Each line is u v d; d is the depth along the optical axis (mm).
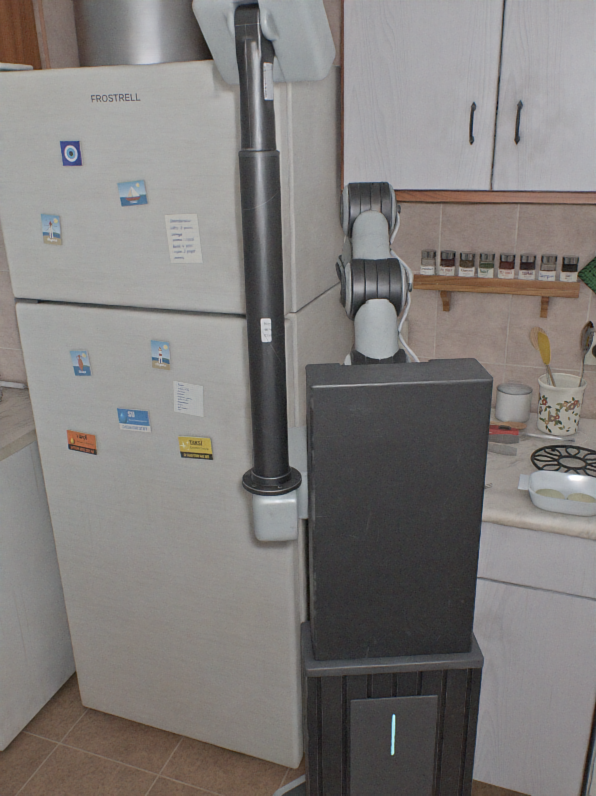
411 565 1048
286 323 1499
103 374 1691
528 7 1422
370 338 1124
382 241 1172
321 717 1130
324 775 1168
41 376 1760
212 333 1548
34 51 1860
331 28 1873
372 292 1128
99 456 1785
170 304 1559
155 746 2082
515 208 1868
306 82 1451
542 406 1878
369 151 1626
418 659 1100
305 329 1606
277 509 1036
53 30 1889
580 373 1956
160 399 1658
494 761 1791
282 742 1911
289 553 1686
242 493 1669
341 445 972
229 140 1384
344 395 946
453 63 1504
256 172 891
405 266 1183
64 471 1845
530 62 1454
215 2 840
